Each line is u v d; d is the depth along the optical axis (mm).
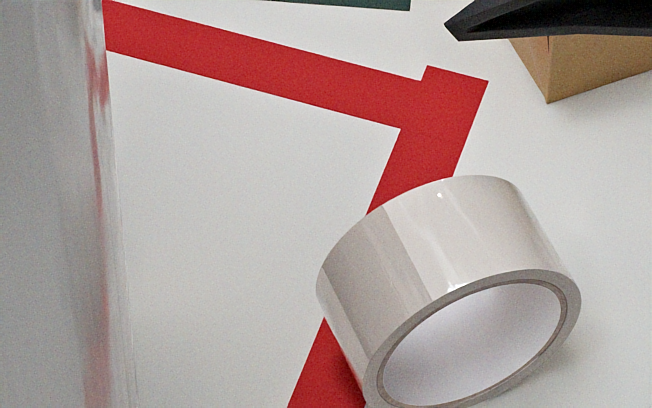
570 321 770
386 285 729
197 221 849
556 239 843
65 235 544
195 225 848
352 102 889
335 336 763
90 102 540
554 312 768
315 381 800
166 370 804
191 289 828
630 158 870
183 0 927
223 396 796
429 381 788
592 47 860
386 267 731
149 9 924
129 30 916
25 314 538
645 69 897
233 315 820
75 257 560
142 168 867
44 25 478
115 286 624
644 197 857
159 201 856
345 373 803
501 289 799
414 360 793
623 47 871
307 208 853
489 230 732
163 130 880
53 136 509
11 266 515
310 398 795
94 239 576
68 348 580
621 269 834
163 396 796
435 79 897
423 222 734
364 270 738
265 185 861
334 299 752
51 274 544
